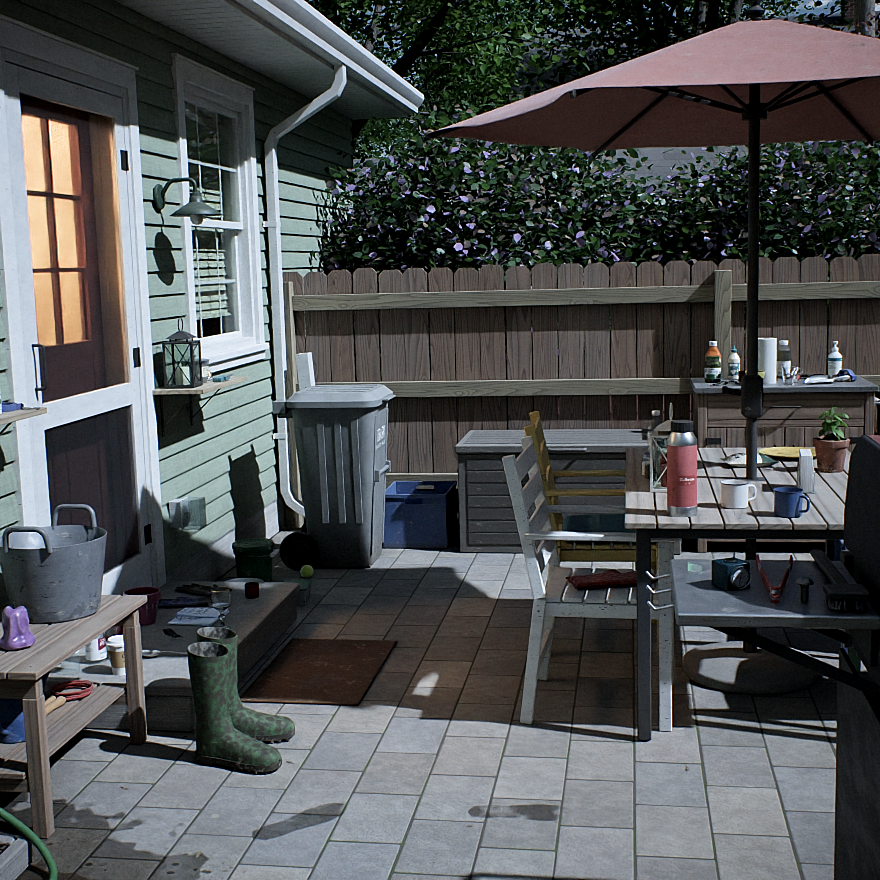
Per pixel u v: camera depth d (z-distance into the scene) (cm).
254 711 398.2
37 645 345.6
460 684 444.2
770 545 642.7
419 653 481.1
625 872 304.9
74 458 452.2
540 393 692.2
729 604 218.3
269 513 693.3
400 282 699.8
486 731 399.1
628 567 605.6
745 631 216.9
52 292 435.2
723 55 363.0
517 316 691.9
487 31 2013.1
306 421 604.9
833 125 496.3
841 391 606.3
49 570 361.7
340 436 603.4
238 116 651.2
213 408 600.2
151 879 308.0
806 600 217.5
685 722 401.9
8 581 366.8
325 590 578.8
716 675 432.5
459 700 428.3
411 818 338.2
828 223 699.9
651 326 681.1
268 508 691.5
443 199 847.0
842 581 219.7
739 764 367.5
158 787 362.9
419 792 354.5
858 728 233.3
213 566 600.0
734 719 403.4
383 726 406.0
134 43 506.7
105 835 333.1
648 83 336.1
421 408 708.3
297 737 398.6
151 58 527.0
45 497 426.7
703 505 394.7
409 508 655.3
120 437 514.2
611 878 302.1
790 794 346.1
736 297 667.9
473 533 642.5
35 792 330.1
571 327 688.1
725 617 212.6
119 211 491.1
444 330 699.6
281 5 537.2
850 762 242.1
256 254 665.5
